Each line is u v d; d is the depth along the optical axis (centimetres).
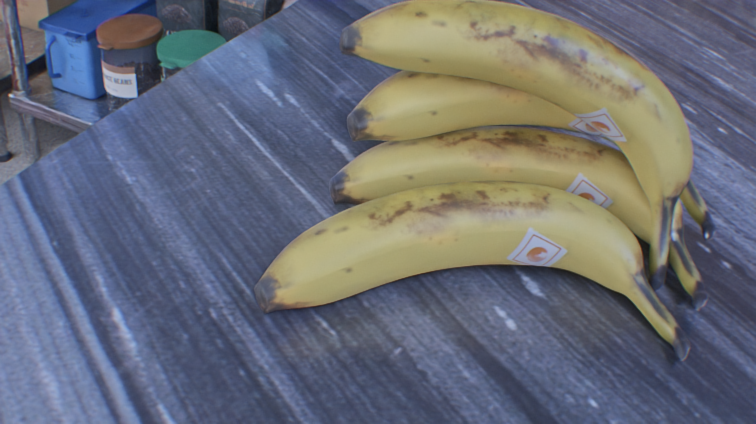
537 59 36.6
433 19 36.3
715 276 39.9
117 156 45.1
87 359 33.3
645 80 37.4
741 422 32.3
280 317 36.1
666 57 59.8
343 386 33.2
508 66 36.8
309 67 54.4
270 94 51.3
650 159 38.1
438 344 35.4
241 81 52.5
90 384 32.3
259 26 59.1
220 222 41.1
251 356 34.2
